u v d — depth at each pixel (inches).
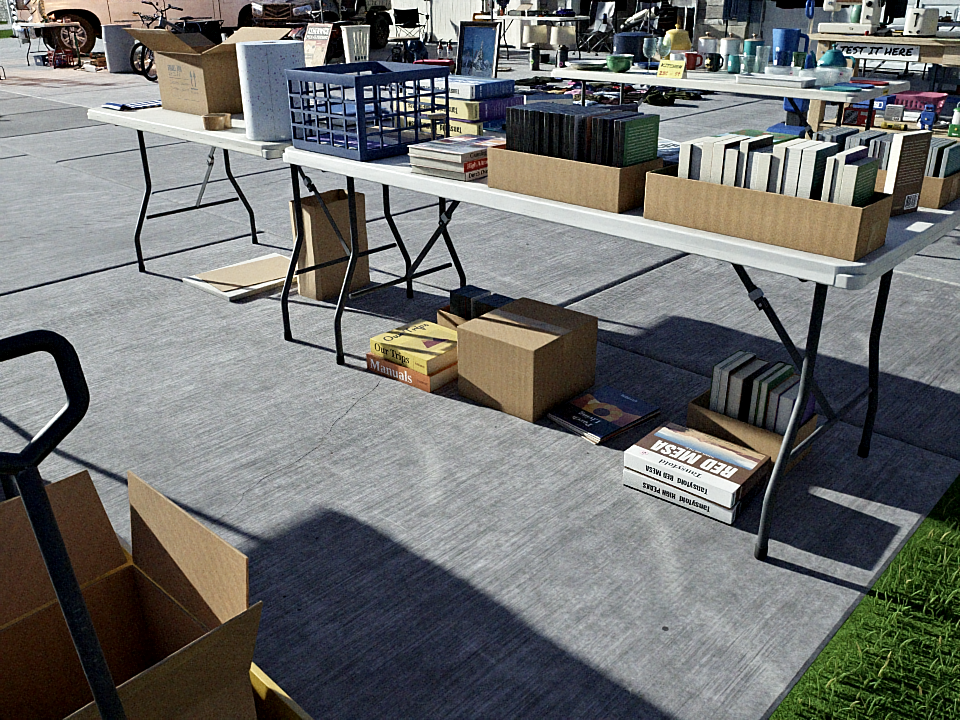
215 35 558.20
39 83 472.58
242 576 36.23
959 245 161.87
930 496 83.04
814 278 60.28
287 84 100.13
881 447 91.95
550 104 80.01
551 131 75.74
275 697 40.80
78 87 447.86
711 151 65.73
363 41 510.14
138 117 130.68
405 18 716.84
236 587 36.78
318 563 74.66
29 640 40.69
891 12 441.61
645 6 581.31
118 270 153.01
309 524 80.10
